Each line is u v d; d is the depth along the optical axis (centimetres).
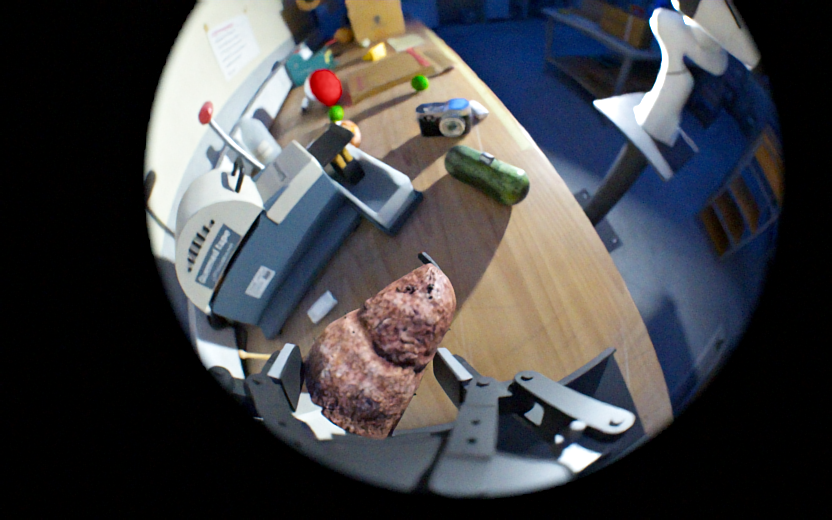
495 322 23.5
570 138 165.4
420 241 30.8
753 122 132.0
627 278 97.8
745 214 56.2
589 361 18.2
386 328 8.0
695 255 92.7
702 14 9.8
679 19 24.7
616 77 177.8
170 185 13.0
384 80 55.3
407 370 7.3
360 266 28.6
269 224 20.3
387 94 55.1
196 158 22.6
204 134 25.7
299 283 23.8
